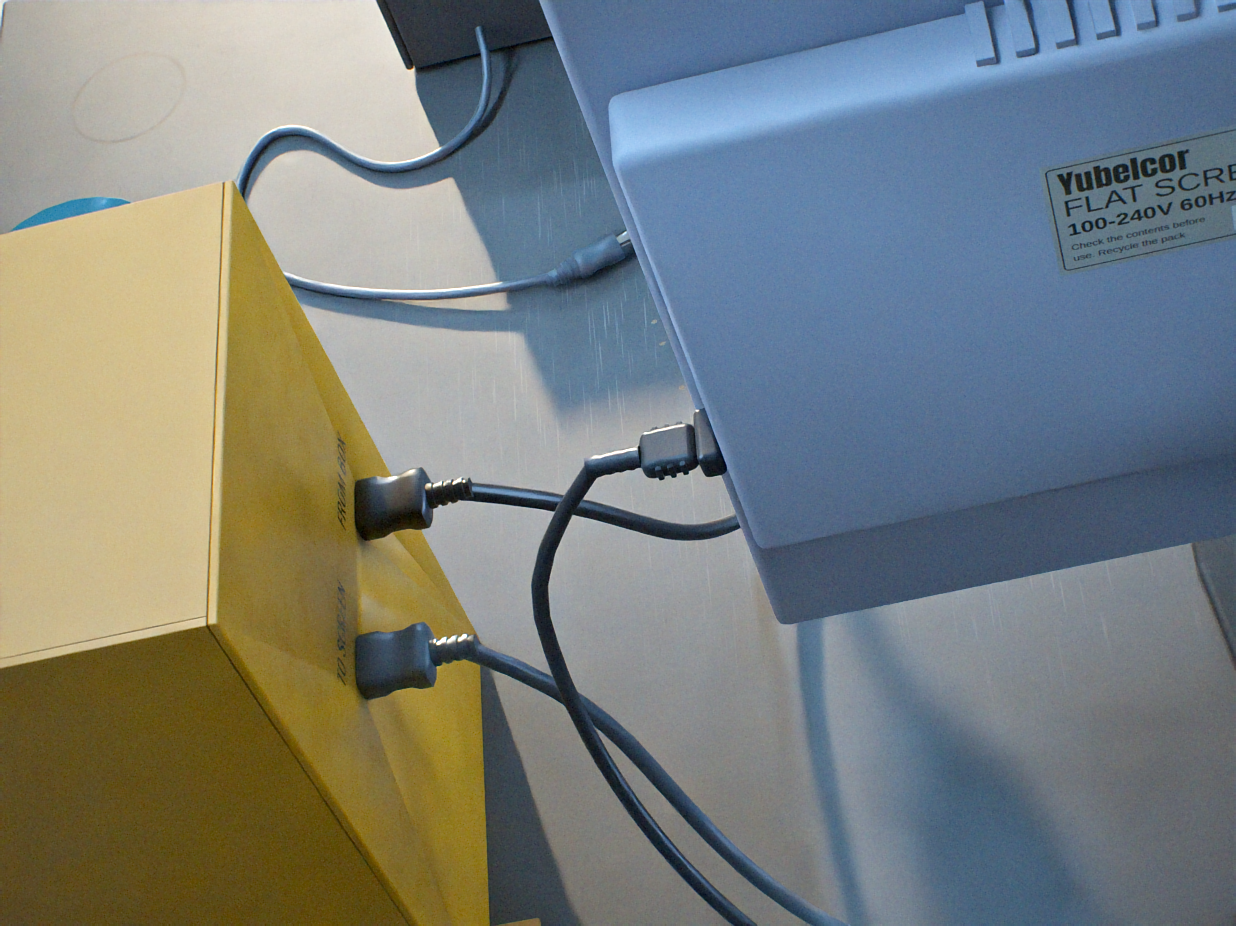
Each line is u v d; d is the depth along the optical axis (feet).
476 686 3.237
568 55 2.248
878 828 3.012
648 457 2.575
